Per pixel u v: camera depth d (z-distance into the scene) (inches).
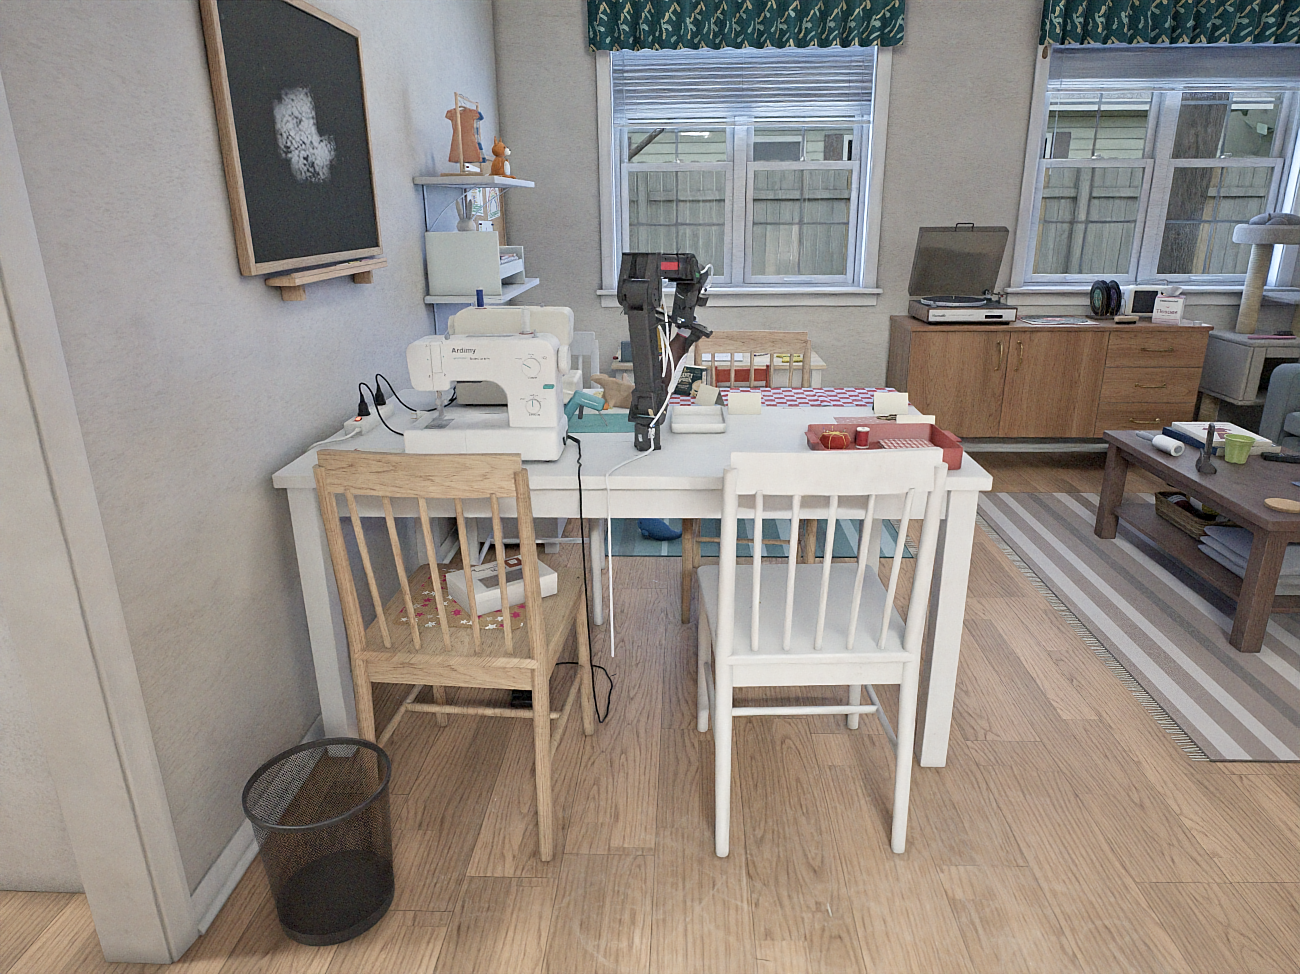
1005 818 72.31
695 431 83.04
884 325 172.58
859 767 79.17
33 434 46.64
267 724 73.02
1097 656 97.94
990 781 76.99
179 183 59.95
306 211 78.61
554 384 72.73
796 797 75.26
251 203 68.58
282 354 75.63
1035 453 177.43
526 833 71.26
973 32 154.99
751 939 60.67
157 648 57.66
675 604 112.01
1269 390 147.63
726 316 173.29
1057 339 154.03
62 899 64.57
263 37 70.28
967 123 159.93
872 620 69.28
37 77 46.55
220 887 64.63
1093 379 156.08
